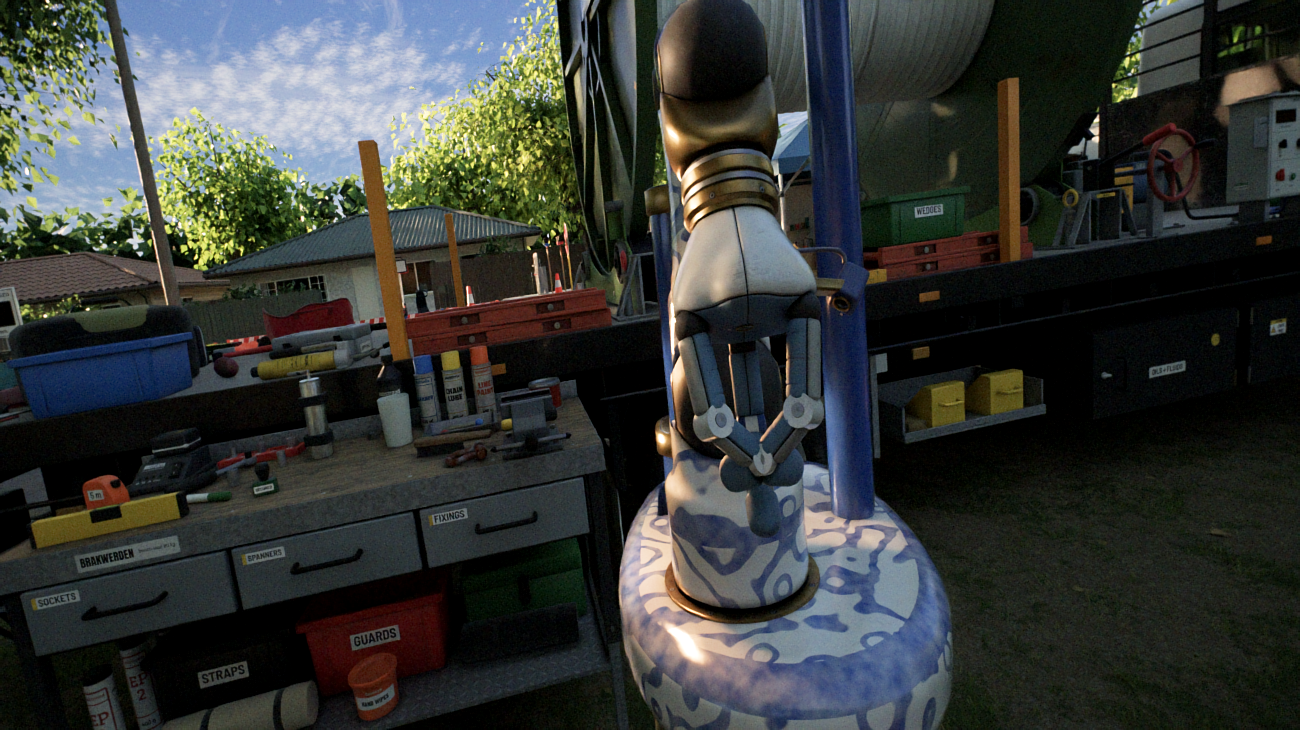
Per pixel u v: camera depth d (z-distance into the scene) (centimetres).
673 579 60.2
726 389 51.9
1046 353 271.0
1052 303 245.3
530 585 171.6
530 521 138.0
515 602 171.3
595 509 147.1
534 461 141.3
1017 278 227.9
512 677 153.3
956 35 302.4
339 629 153.5
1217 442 298.3
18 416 191.3
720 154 34.3
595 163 359.5
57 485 237.9
